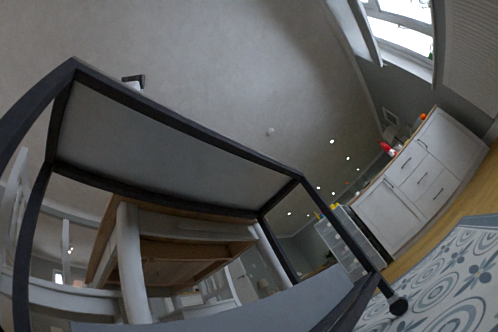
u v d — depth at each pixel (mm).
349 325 214
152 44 1606
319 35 2356
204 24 1723
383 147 1869
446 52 964
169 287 1177
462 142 1276
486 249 242
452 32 779
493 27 446
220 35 1865
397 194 1582
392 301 399
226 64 2096
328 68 2771
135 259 392
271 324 210
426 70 1654
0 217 166
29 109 125
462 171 1200
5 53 671
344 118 3728
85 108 329
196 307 787
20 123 106
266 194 862
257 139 3011
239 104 2495
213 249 910
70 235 2333
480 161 1096
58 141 323
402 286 606
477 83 847
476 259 257
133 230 460
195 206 656
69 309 188
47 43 988
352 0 1454
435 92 1617
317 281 374
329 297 341
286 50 2305
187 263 773
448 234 681
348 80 3123
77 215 2133
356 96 3489
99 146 395
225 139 552
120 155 440
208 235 698
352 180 6180
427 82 1632
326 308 302
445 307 209
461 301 174
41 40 928
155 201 553
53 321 1134
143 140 451
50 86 174
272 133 3015
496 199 386
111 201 487
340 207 1937
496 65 578
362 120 4116
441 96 1559
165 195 591
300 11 2043
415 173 1532
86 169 405
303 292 315
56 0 824
